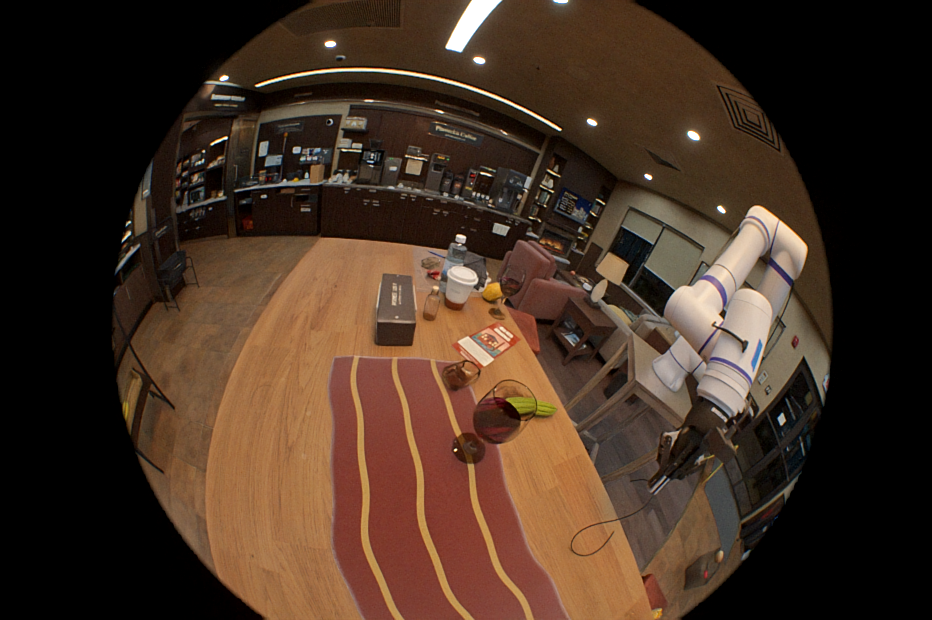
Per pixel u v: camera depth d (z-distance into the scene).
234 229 1.965
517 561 0.200
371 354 0.453
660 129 0.981
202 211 1.332
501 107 2.384
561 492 0.318
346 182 2.486
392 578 0.142
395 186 2.899
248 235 2.198
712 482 1.070
